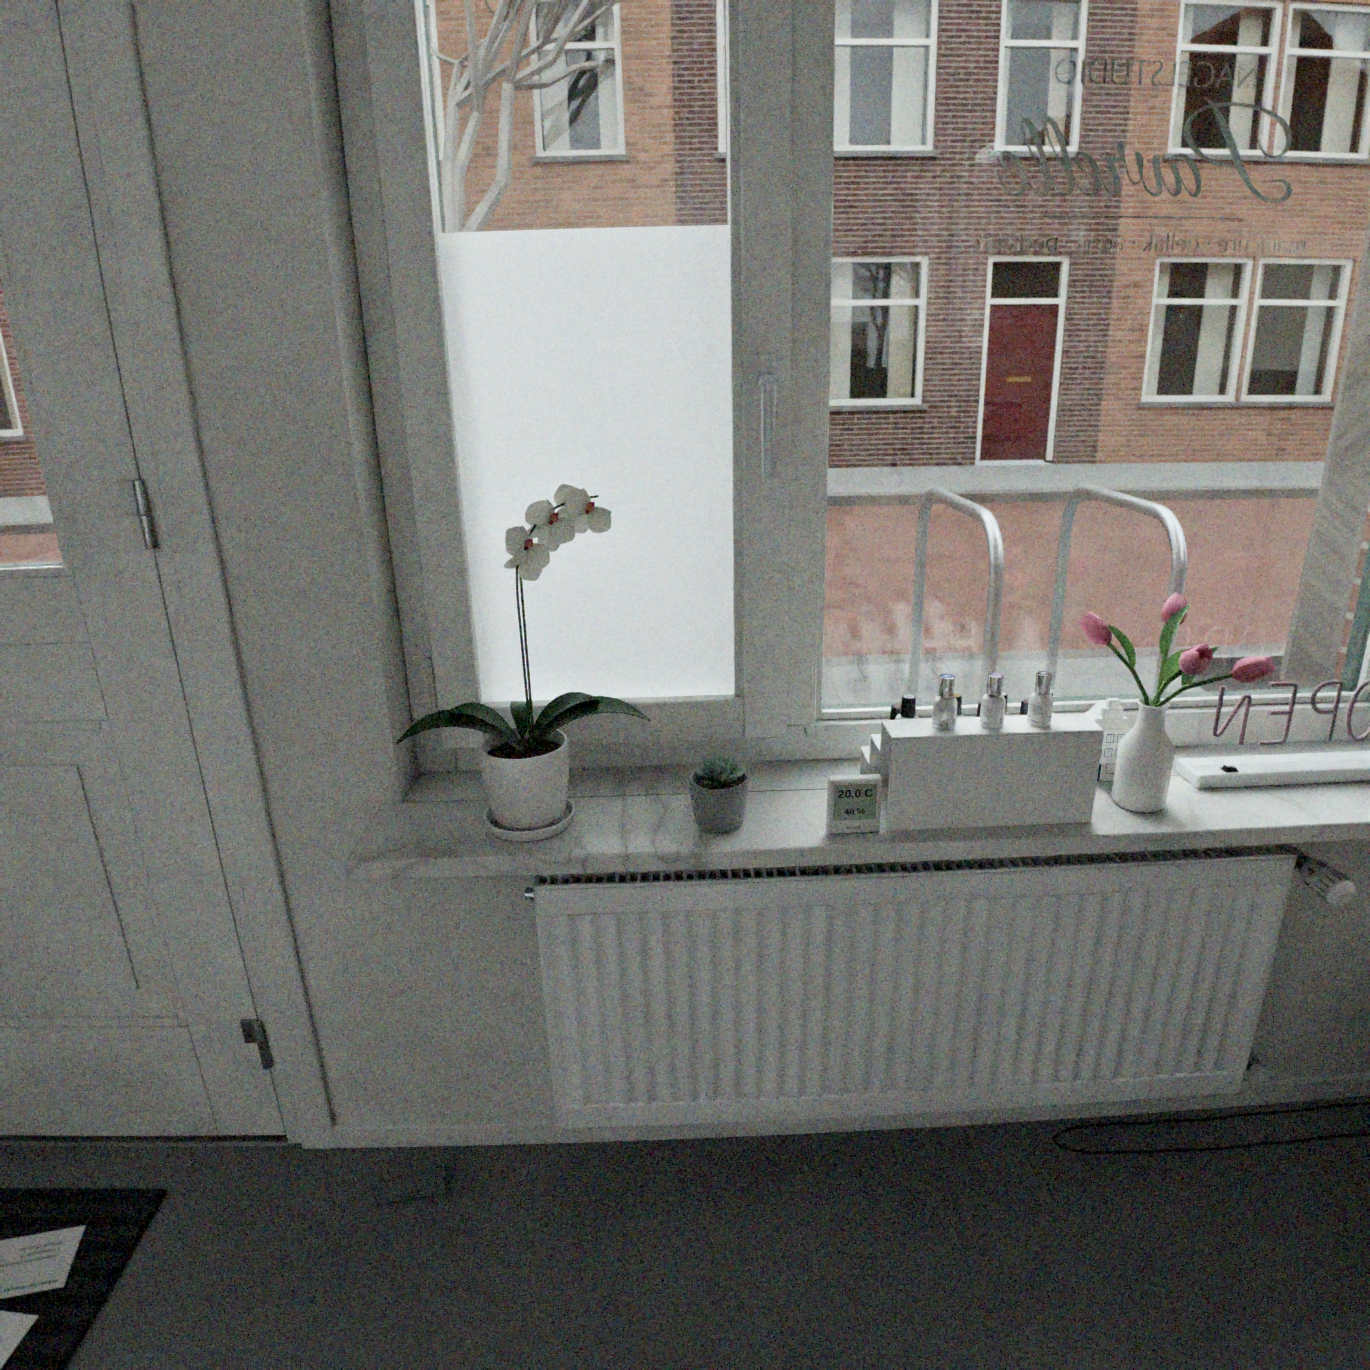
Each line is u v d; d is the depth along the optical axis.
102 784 1.314
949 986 1.342
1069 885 1.284
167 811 1.320
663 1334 1.207
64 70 1.007
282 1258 1.320
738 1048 1.367
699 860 1.173
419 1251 1.332
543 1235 1.357
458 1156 1.502
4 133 1.026
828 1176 1.449
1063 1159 1.462
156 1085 1.485
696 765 1.420
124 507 1.170
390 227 1.147
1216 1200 1.371
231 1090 1.492
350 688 1.263
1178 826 1.194
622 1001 1.328
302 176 1.052
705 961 1.311
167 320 1.086
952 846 1.177
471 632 1.327
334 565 1.206
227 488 1.168
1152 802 1.221
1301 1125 1.500
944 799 1.194
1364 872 1.411
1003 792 1.193
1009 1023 1.368
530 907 1.385
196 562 1.185
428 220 1.146
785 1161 1.481
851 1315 1.225
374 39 1.076
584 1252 1.329
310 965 1.410
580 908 1.273
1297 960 1.463
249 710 1.269
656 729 1.384
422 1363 1.171
